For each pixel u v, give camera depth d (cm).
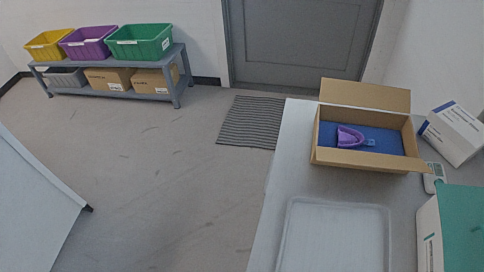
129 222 145.2
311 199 55.4
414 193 56.4
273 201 57.6
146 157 177.9
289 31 181.5
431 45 107.2
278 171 63.0
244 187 159.9
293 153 66.4
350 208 55.0
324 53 190.4
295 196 55.9
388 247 46.6
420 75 119.7
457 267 33.3
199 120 199.9
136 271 124.9
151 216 147.9
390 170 60.2
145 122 201.0
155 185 162.5
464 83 79.9
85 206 142.8
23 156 97.3
